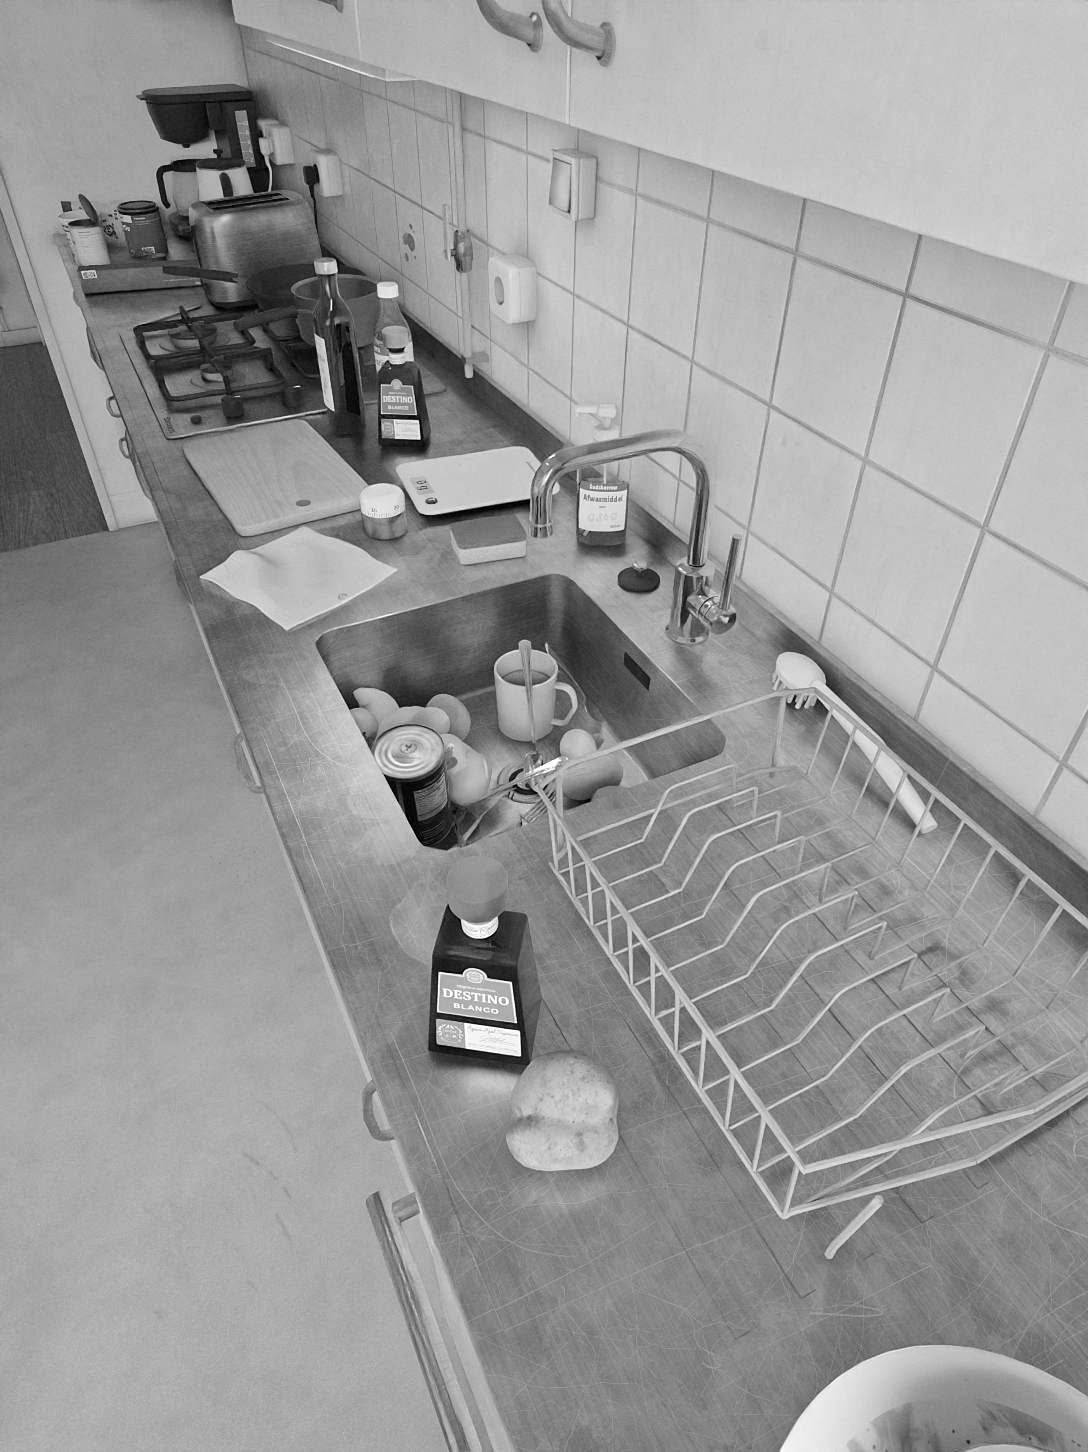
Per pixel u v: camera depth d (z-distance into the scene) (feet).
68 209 7.907
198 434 5.093
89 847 6.709
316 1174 4.949
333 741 3.170
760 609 3.575
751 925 2.588
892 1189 2.045
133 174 8.443
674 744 3.546
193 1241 4.694
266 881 6.475
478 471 4.631
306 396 5.473
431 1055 2.285
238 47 8.236
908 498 2.793
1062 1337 1.830
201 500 4.509
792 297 2.987
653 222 3.539
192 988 5.817
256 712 3.286
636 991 2.343
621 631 3.695
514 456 4.765
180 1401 4.183
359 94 5.960
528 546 4.183
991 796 2.788
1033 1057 2.287
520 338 4.873
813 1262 1.932
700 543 3.358
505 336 5.033
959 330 2.464
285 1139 5.092
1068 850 2.609
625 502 4.052
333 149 6.760
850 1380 1.715
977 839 2.837
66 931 6.145
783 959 2.502
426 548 4.166
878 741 2.633
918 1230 1.980
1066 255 1.070
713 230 3.240
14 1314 4.443
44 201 8.270
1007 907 2.350
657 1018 2.365
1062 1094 1.838
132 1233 4.721
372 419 5.267
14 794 7.118
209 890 6.412
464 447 4.985
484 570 4.024
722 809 2.924
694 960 2.499
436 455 4.908
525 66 2.013
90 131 8.122
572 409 4.578
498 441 5.046
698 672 3.474
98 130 8.143
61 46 7.707
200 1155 5.024
